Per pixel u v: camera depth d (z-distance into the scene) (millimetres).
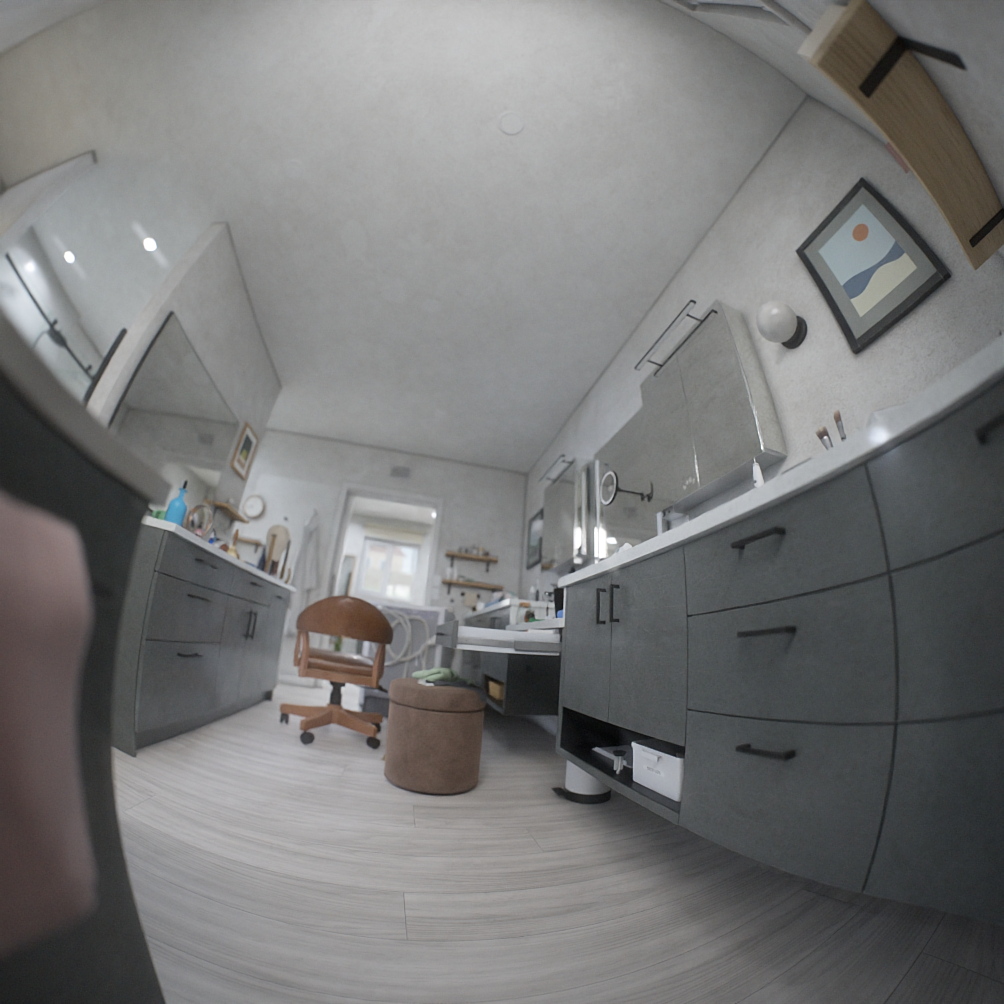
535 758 1864
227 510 2359
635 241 1754
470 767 1331
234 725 1478
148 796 559
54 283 1418
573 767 1309
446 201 1625
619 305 2188
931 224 471
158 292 1311
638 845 851
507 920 512
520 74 1011
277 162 1310
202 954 170
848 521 430
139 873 267
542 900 594
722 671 619
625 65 913
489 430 3709
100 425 203
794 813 361
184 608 1150
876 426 380
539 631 1432
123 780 553
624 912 521
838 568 435
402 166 1432
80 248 1318
